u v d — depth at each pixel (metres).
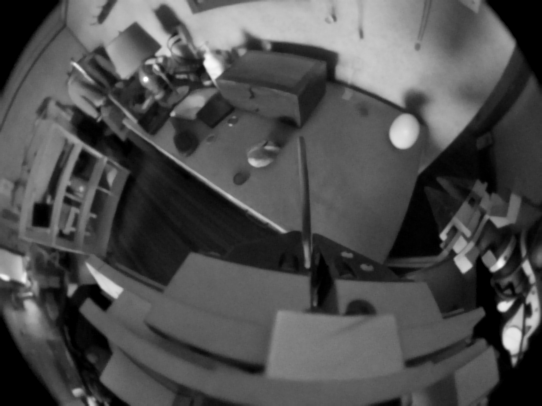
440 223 0.160
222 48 0.593
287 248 0.084
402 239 1.064
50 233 0.708
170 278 1.295
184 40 0.558
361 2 0.202
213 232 1.339
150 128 0.586
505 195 0.074
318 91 0.421
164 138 0.547
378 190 0.367
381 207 0.355
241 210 1.348
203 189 1.466
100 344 0.530
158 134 0.564
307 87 0.357
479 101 0.186
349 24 0.284
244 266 0.058
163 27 0.526
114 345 0.613
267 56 0.409
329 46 0.388
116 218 1.624
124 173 1.603
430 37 0.171
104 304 0.779
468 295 0.239
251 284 0.051
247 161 0.447
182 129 0.515
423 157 0.516
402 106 0.417
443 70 0.218
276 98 0.381
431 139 0.428
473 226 0.114
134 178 1.719
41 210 1.022
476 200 0.140
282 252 0.078
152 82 0.601
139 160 1.789
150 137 0.572
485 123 0.845
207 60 0.426
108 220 1.471
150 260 1.378
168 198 1.519
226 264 0.057
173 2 0.351
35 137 0.845
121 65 0.418
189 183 1.515
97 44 0.786
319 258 0.086
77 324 0.499
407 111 0.418
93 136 1.905
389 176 0.370
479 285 0.566
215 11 0.392
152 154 1.086
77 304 0.593
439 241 0.983
